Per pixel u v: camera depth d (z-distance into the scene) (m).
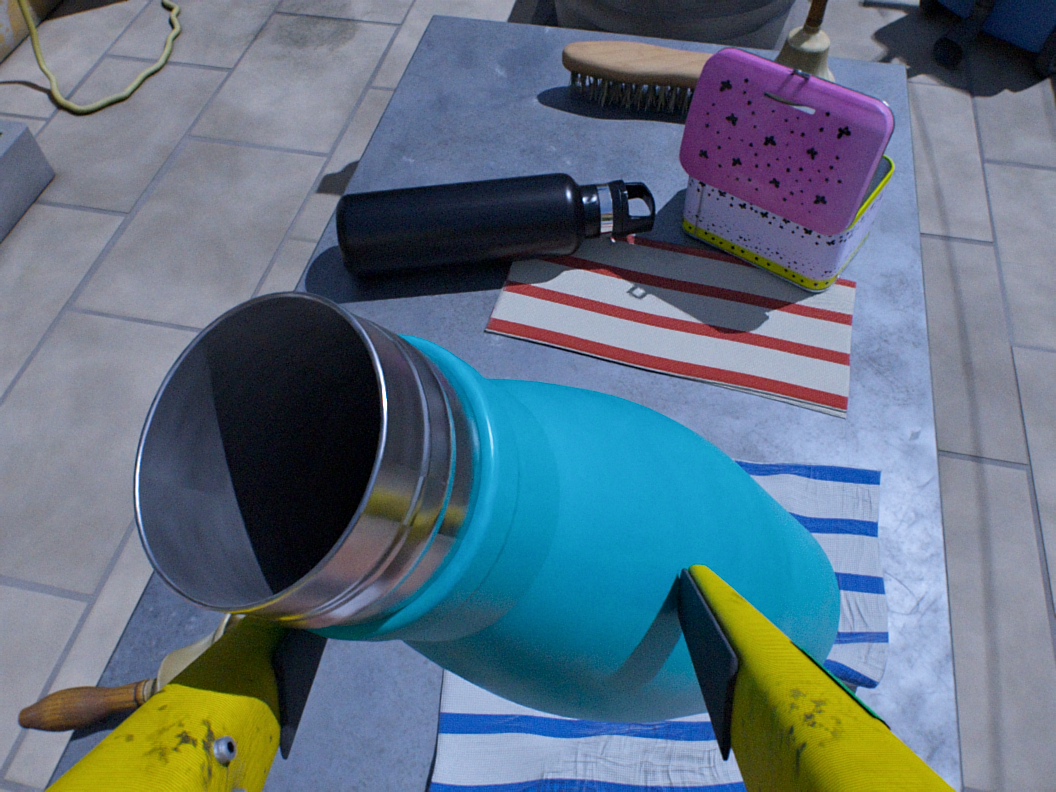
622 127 0.870
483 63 0.941
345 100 2.256
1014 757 1.270
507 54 0.950
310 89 2.287
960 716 1.306
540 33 0.974
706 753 0.507
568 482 0.122
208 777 0.086
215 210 2.012
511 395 0.125
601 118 0.879
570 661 0.133
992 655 1.360
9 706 1.341
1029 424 1.616
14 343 1.781
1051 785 1.246
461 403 0.103
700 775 0.505
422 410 0.093
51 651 1.392
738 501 0.169
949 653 0.547
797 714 0.094
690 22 1.339
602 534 0.126
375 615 0.100
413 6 2.524
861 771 0.082
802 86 0.620
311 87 2.292
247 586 0.104
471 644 0.122
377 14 2.497
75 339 1.785
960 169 2.050
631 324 0.713
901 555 0.588
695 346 0.698
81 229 1.981
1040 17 2.153
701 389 0.674
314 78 2.316
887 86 0.904
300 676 0.117
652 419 0.160
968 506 1.517
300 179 2.070
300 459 0.127
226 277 1.881
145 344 1.773
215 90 2.296
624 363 0.688
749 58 0.636
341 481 0.136
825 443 0.643
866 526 0.600
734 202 0.715
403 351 0.097
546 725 0.524
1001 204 1.978
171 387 0.104
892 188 0.809
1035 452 1.580
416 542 0.092
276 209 2.009
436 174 0.832
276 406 0.118
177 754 0.085
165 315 1.819
